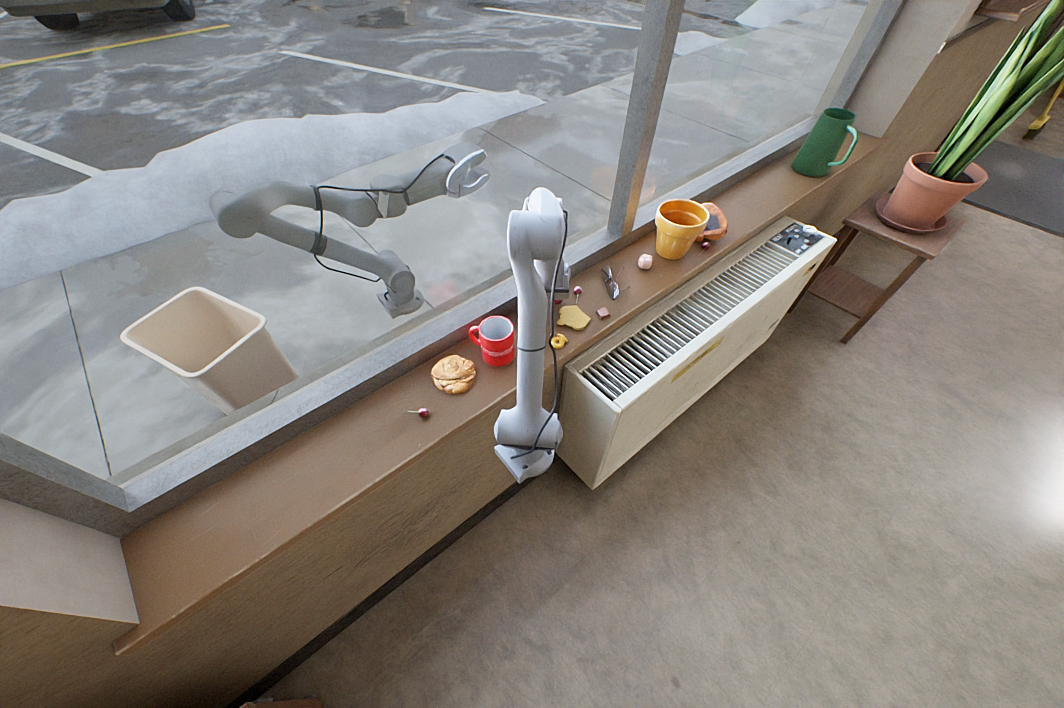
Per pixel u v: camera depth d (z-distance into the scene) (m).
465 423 0.897
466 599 1.314
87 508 0.676
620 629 1.262
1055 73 1.188
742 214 1.363
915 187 1.498
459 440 0.982
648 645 1.237
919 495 1.508
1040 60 1.203
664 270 1.193
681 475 1.560
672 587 1.331
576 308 1.086
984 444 1.630
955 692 1.166
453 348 1.019
